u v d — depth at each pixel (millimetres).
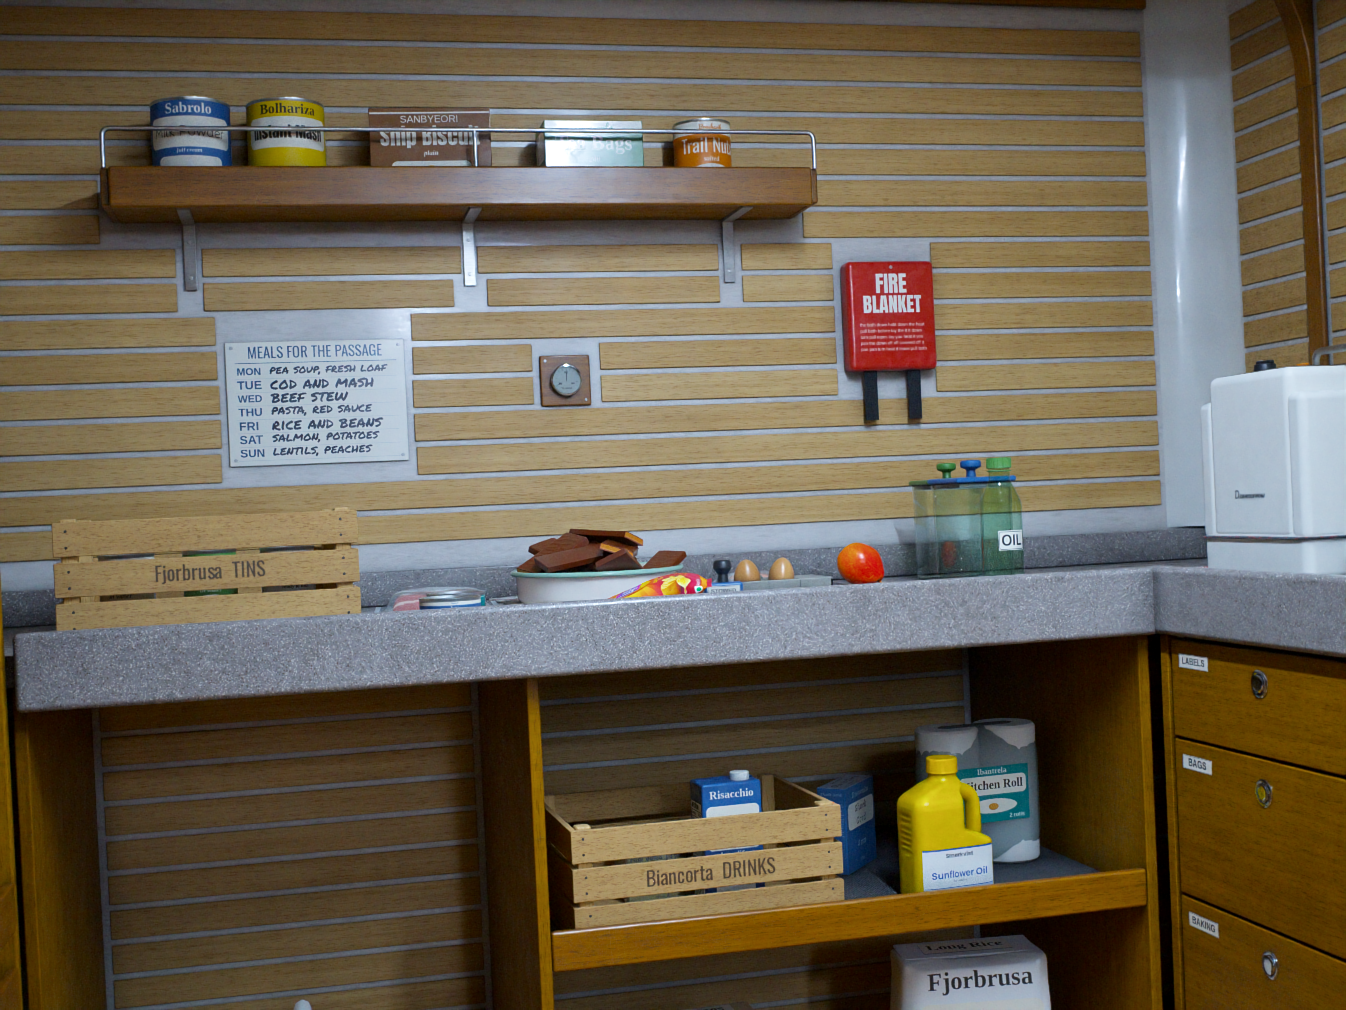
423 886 2758
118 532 2123
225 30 2690
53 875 2166
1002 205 3009
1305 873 2029
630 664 2159
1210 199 3054
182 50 2674
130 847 2649
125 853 2647
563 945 2180
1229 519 2266
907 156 2966
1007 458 2433
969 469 2591
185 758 2670
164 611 2138
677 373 2865
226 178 2529
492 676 2117
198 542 2151
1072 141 3042
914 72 2970
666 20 2863
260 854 2696
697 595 2184
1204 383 3074
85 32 2639
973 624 2272
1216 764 2219
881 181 2954
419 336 2761
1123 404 3064
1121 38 3067
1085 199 3048
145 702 2019
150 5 2666
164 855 2661
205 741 2677
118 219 2619
